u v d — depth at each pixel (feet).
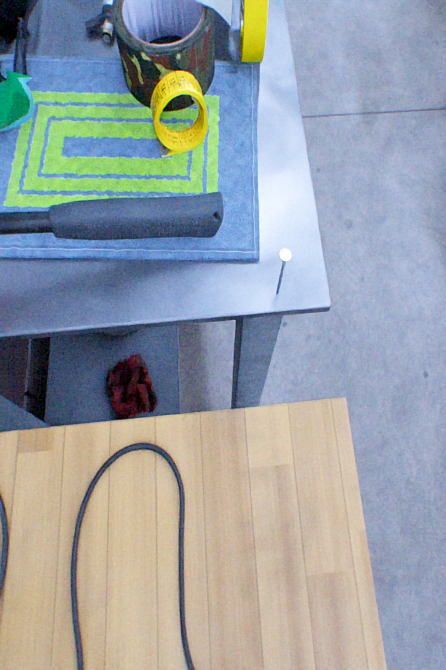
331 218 4.867
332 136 5.254
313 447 1.114
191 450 1.105
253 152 1.401
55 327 1.204
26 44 1.552
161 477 1.081
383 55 5.727
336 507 1.068
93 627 0.973
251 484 1.081
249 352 1.749
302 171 1.398
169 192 1.342
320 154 5.159
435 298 4.575
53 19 1.597
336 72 5.604
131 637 0.968
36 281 1.248
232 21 1.617
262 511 1.061
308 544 1.039
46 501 1.056
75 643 0.962
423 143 5.256
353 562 1.029
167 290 1.248
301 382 4.242
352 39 5.810
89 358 3.547
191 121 1.437
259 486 1.080
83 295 1.237
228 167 1.379
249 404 2.474
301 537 1.044
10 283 1.244
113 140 1.403
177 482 1.079
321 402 1.153
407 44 5.804
